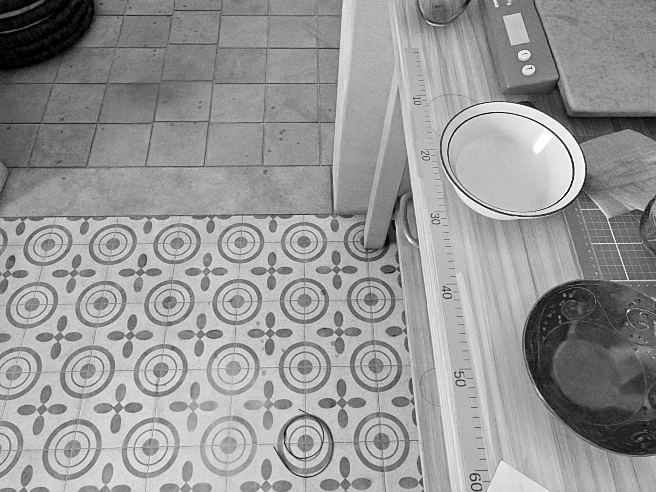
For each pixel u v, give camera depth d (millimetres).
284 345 1427
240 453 1289
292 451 1295
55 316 1452
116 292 1492
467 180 644
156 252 1558
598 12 757
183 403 1345
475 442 504
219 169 1715
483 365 542
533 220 631
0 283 1497
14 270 1518
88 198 1647
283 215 1633
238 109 1847
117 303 1476
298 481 1262
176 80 1910
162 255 1554
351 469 1278
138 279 1514
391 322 1468
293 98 1880
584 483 489
